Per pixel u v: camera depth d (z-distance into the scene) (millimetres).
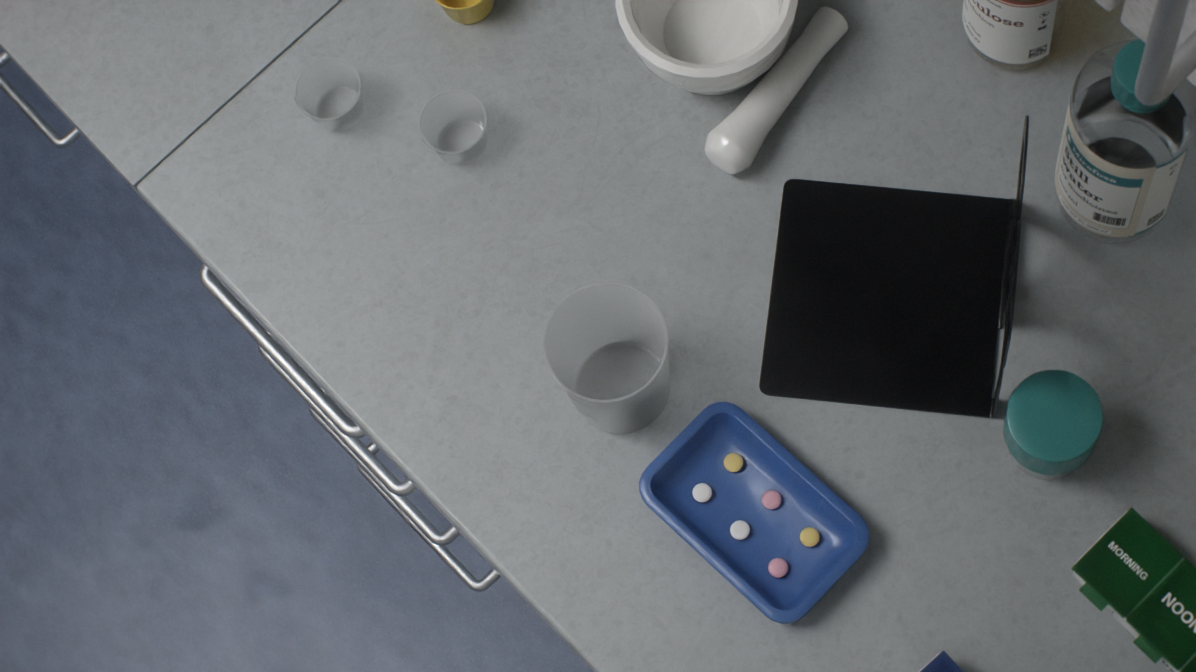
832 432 1327
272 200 1418
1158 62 727
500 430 1352
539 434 1349
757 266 1365
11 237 2436
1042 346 1327
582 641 1306
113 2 1479
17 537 2327
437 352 1373
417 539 2273
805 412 1332
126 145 1444
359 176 1416
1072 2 1394
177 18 1469
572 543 1325
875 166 1375
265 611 2269
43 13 1483
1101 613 1273
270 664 2251
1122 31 1383
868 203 1366
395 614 2251
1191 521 1283
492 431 1353
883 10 1407
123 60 1464
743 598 1302
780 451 1306
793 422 1331
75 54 1470
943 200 1360
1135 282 1332
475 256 1389
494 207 1398
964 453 1313
